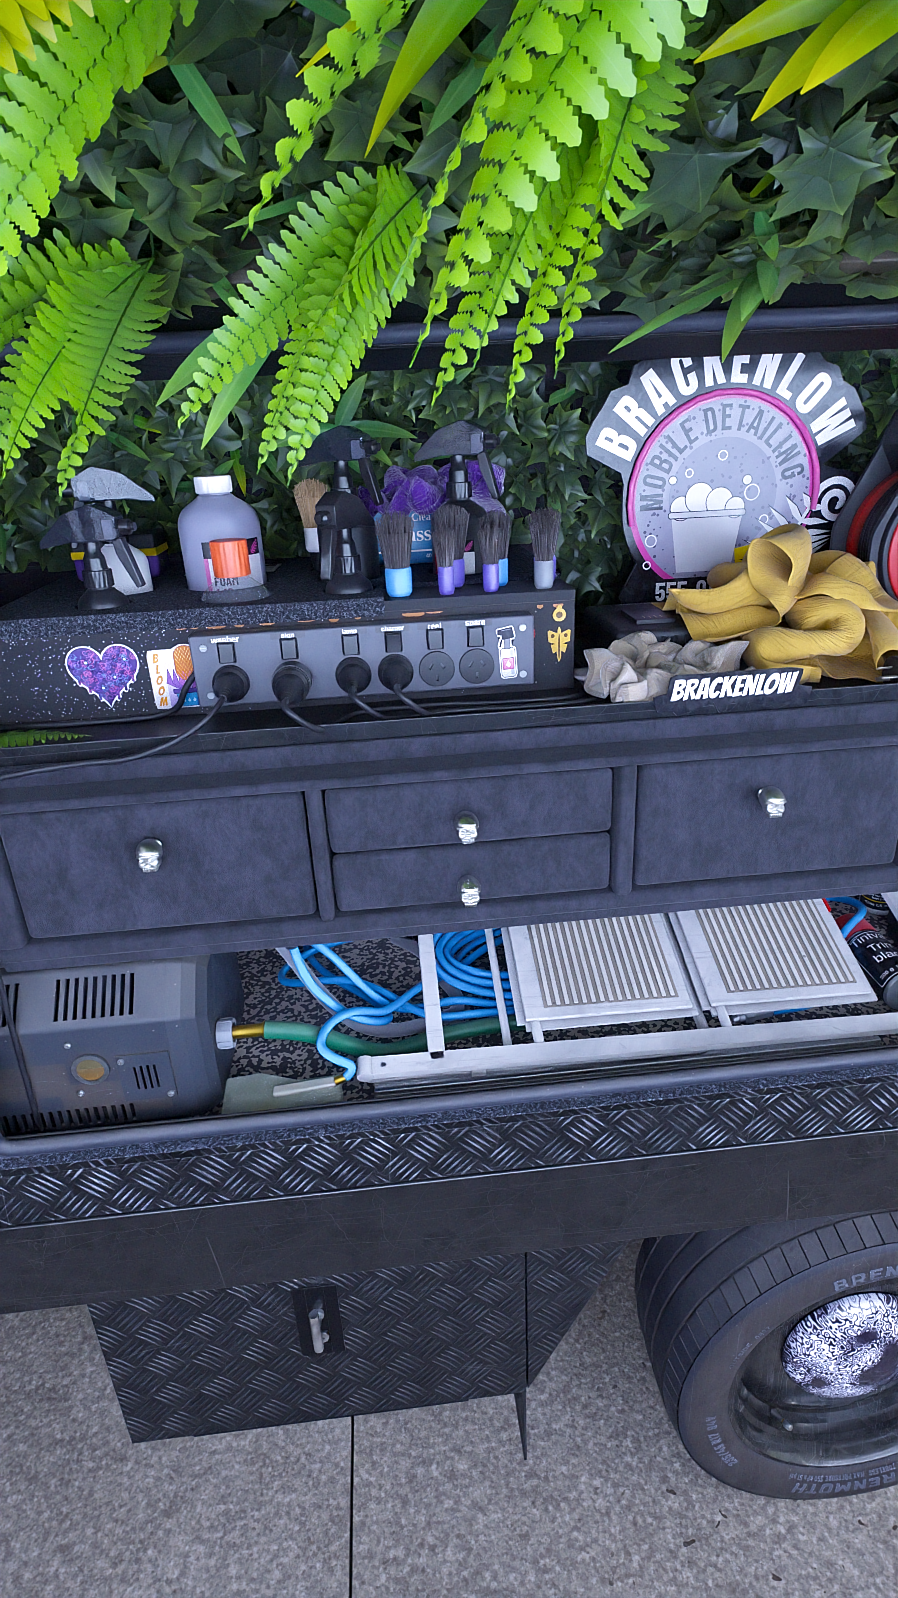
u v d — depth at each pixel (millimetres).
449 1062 1098
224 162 536
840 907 1494
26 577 1345
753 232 695
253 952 1444
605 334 861
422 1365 1203
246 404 1237
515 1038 1213
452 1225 1075
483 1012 1223
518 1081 1128
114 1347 1126
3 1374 1697
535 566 1028
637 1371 1649
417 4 421
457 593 1032
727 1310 1223
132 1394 1167
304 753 925
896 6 404
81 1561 1407
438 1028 1135
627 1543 1397
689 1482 1473
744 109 571
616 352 903
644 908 1004
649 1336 1380
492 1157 1040
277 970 1393
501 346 873
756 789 951
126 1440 1575
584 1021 1155
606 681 967
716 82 513
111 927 941
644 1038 1130
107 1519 1461
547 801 932
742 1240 1263
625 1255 1879
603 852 964
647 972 1200
